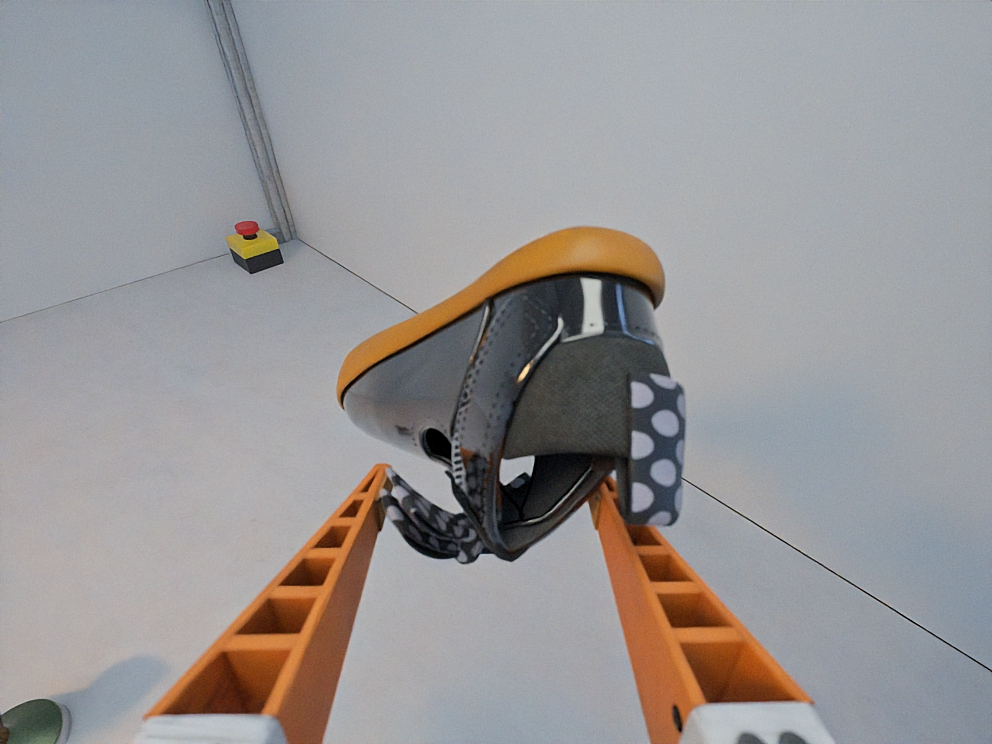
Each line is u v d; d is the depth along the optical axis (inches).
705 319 15.96
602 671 14.48
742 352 15.62
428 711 13.44
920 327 11.90
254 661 2.91
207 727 2.39
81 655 14.04
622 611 3.89
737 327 15.31
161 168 28.88
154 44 25.90
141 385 23.19
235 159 31.85
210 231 32.84
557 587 16.46
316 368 24.94
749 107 12.09
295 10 23.03
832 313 13.14
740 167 12.92
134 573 16.02
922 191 10.61
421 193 23.33
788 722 2.47
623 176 15.44
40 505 17.81
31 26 22.25
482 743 12.94
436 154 21.16
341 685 13.81
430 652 14.63
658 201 15.03
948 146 9.98
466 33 16.89
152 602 15.32
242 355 25.44
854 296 12.57
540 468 5.04
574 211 17.49
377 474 4.91
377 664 14.29
